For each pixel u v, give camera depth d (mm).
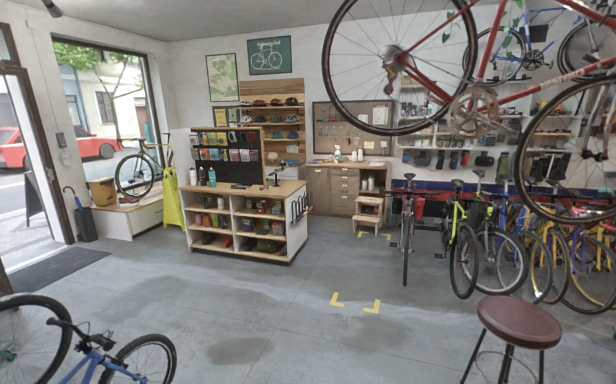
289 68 4864
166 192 4393
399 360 2122
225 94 5366
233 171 3604
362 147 4841
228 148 3533
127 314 2670
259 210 3371
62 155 3928
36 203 4870
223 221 3560
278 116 4941
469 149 4125
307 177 4800
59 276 3308
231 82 5262
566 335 2313
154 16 3969
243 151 3384
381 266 3371
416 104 4414
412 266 3356
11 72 3366
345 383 1955
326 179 4705
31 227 4774
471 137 1312
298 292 2931
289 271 3312
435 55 4170
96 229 4346
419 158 4512
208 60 5282
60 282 3200
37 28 3576
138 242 4135
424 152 4568
